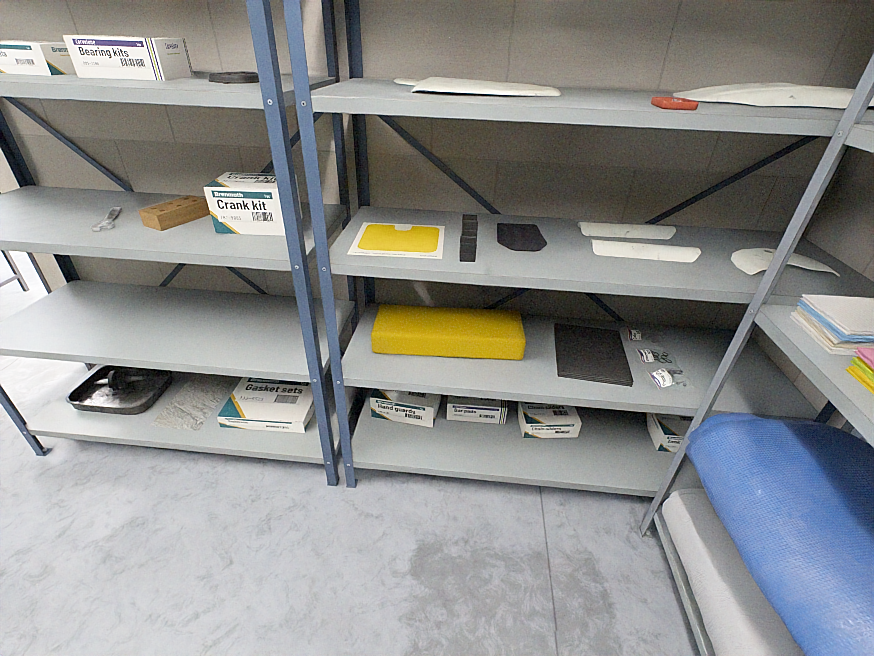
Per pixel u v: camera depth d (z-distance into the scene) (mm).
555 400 1364
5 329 1561
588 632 1308
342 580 1411
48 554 1451
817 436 1047
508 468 1614
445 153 1472
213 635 1272
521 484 1735
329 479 1685
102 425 1727
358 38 1298
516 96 1063
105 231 1310
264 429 1728
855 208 1323
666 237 1393
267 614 1322
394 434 1734
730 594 1080
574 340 1574
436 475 1758
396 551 1495
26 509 1582
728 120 905
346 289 1800
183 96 980
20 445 1819
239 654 1236
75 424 1727
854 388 808
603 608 1365
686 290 1121
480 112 941
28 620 1290
